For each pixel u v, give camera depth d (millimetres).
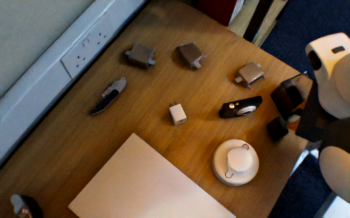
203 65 787
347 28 1948
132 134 695
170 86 761
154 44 799
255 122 743
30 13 503
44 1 516
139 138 693
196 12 842
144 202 647
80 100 733
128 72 767
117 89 733
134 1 724
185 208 648
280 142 730
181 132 722
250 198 681
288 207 1541
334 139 307
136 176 664
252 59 803
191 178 688
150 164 675
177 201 652
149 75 768
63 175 672
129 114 729
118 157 675
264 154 718
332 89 402
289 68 801
